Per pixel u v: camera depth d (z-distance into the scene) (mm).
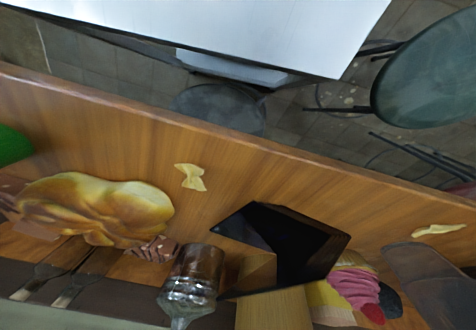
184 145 134
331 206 163
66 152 153
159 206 157
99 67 883
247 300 200
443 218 157
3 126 137
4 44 859
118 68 876
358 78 792
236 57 205
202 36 194
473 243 177
